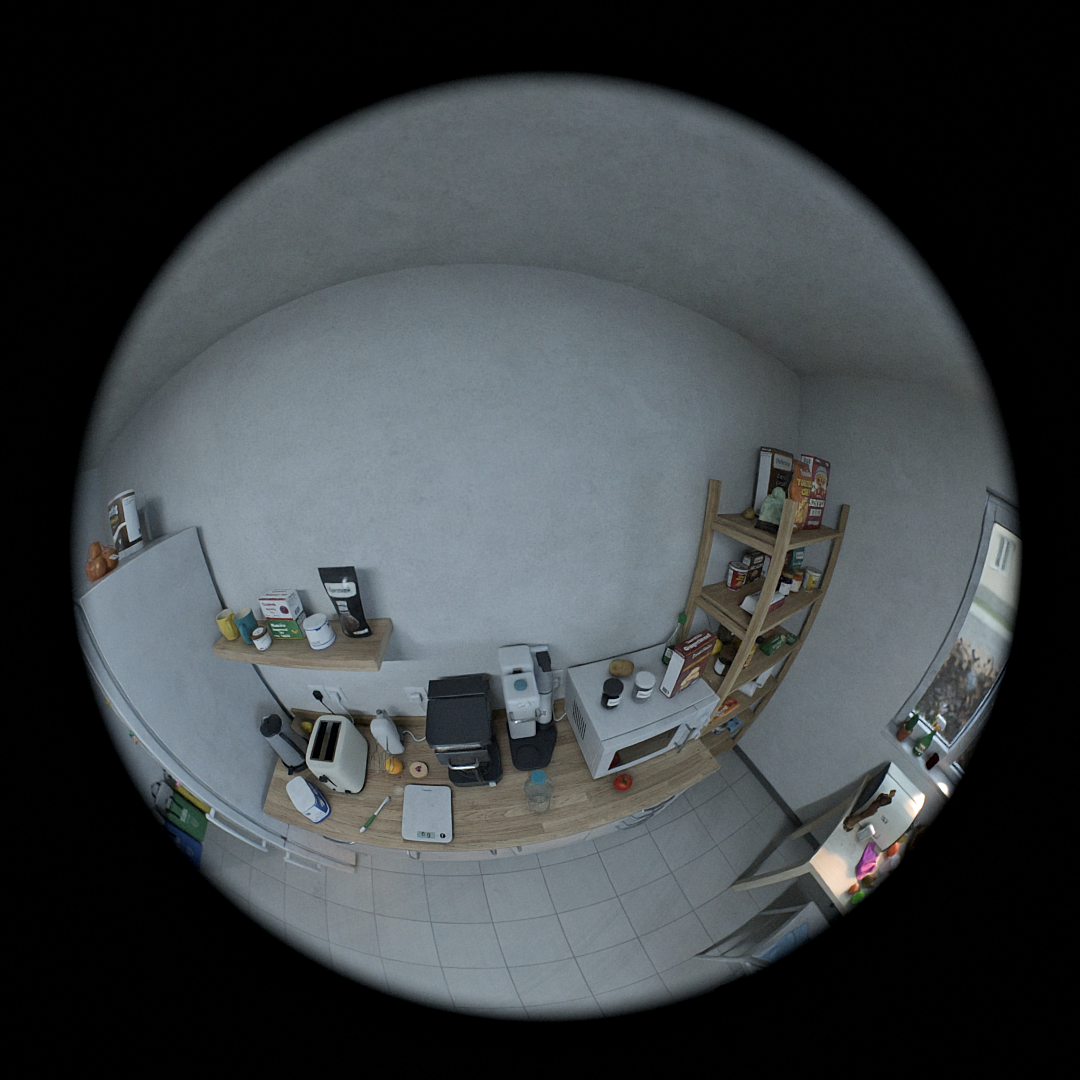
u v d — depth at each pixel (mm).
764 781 969
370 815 471
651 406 718
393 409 556
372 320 445
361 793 541
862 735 453
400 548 681
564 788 687
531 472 705
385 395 537
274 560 571
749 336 665
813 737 759
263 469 480
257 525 520
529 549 779
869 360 330
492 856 688
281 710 691
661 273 455
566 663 976
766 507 687
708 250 297
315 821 348
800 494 638
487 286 489
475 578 767
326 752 528
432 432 605
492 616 824
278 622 527
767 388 796
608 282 544
